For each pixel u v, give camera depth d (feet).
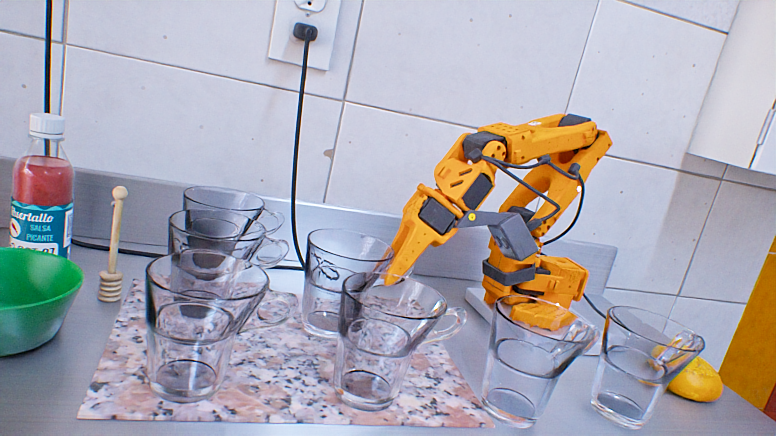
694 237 3.010
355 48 2.250
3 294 1.547
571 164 2.030
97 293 1.773
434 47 2.329
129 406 1.288
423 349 1.875
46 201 1.684
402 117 2.388
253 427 1.332
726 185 2.955
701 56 2.671
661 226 2.929
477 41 2.368
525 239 1.750
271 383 1.498
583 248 2.779
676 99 2.710
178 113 2.154
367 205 2.472
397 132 2.403
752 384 3.504
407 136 2.420
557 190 2.021
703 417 1.880
